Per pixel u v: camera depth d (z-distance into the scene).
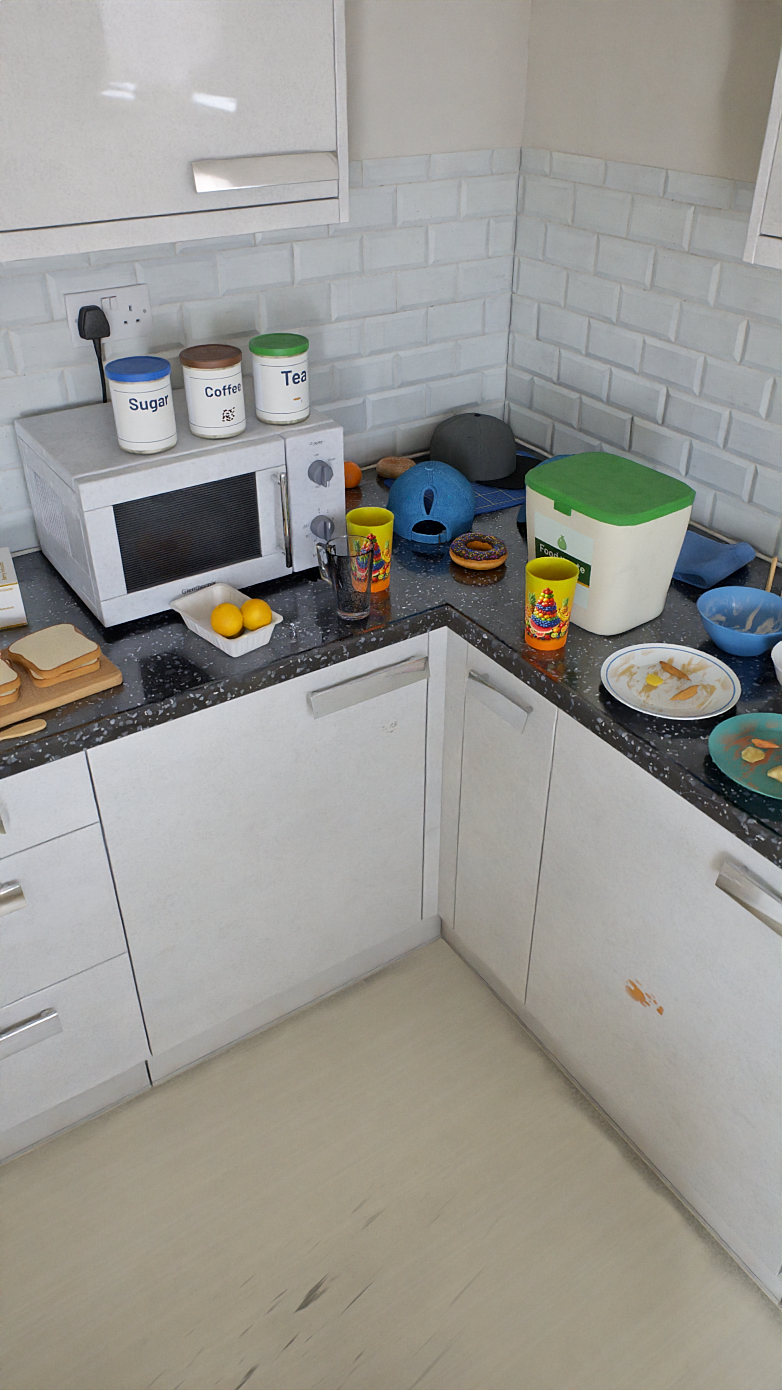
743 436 1.799
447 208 2.005
